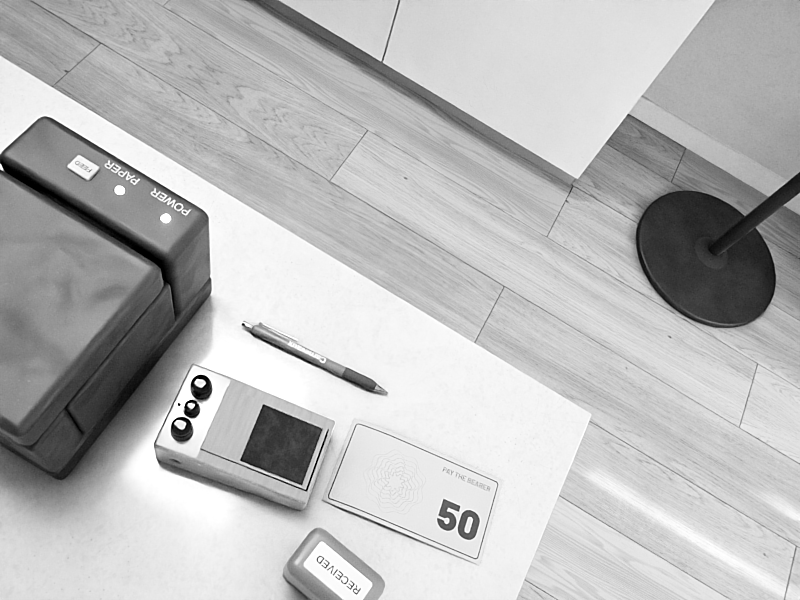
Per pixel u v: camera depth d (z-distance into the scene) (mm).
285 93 1894
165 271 506
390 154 1890
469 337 1718
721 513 1677
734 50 1860
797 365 1907
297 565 482
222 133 1797
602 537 1586
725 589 1602
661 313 1876
